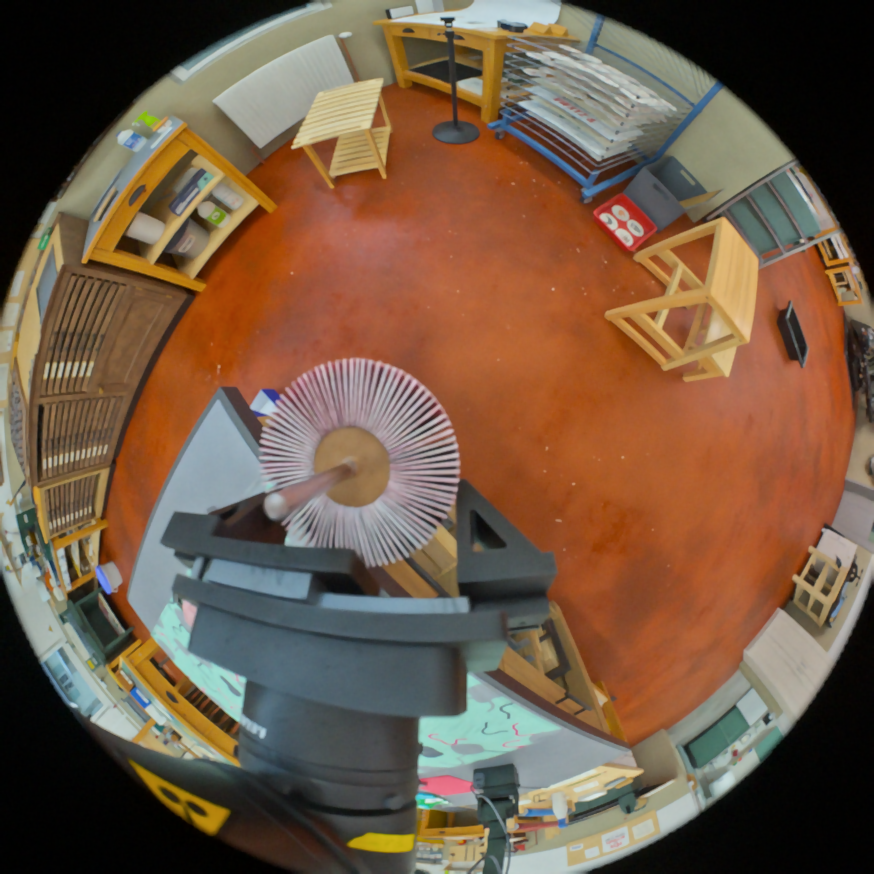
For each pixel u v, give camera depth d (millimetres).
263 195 978
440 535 833
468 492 120
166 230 721
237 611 62
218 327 1225
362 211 1116
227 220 997
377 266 1149
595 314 1115
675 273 870
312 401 111
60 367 496
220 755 619
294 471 113
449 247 1121
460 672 58
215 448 335
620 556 1235
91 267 406
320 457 114
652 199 846
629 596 1260
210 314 1220
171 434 1321
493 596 101
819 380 929
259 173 1093
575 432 1183
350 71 679
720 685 1359
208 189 691
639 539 1219
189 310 1224
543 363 1159
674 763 827
